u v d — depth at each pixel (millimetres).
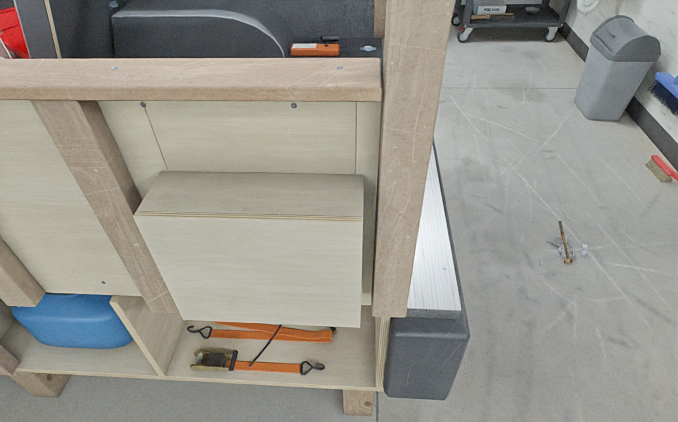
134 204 654
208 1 1678
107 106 564
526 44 3317
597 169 2147
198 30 1595
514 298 1598
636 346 1440
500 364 1409
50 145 616
